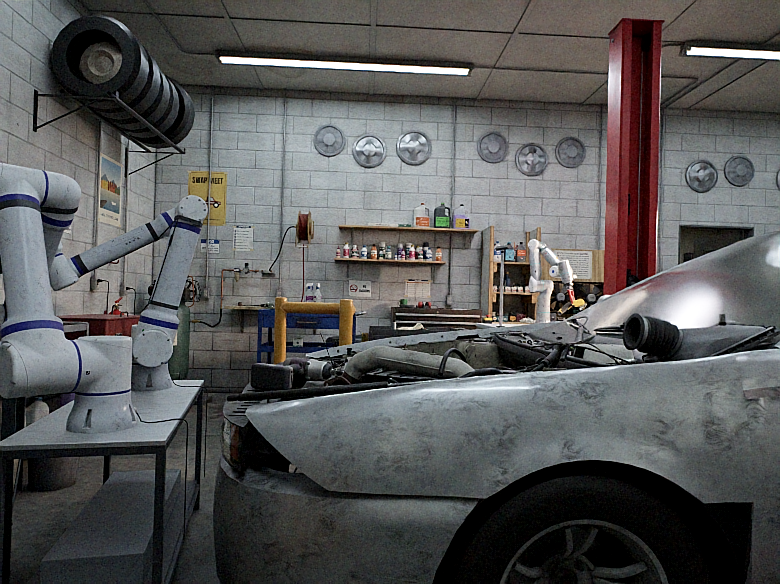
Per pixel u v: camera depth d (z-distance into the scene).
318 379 1.965
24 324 1.544
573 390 1.316
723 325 1.573
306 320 4.048
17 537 2.347
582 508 1.287
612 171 3.822
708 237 7.001
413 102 6.118
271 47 5.038
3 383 1.517
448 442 1.275
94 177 4.647
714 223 6.277
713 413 1.309
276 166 6.035
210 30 4.748
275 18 4.512
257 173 6.024
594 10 4.252
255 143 6.025
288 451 1.304
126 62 3.891
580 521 1.302
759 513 1.281
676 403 1.313
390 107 6.105
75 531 1.856
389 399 1.323
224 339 5.987
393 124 6.105
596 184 6.214
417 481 1.256
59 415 1.862
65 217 1.853
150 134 4.694
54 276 2.121
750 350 1.464
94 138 4.629
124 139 5.195
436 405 1.305
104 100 3.907
